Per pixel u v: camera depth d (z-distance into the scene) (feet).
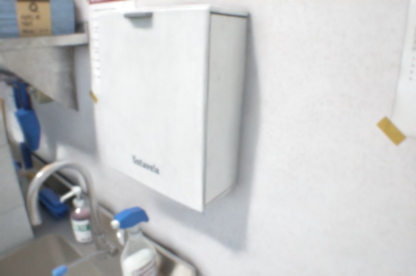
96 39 2.362
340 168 1.423
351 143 1.356
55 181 3.624
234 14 1.376
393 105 1.190
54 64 2.571
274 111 1.566
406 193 1.245
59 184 3.553
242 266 2.053
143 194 2.554
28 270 2.736
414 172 1.201
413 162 1.194
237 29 1.436
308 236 1.645
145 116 1.617
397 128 1.198
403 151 1.211
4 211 2.493
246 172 1.793
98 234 2.599
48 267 2.947
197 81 1.325
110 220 2.880
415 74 1.094
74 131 3.078
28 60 2.341
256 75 1.570
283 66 1.462
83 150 3.059
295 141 1.539
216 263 2.222
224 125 1.556
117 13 1.538
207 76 1.315
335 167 1.439
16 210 2.604
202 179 1.491
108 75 1.734
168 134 1.541
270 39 1.461
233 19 1.384
